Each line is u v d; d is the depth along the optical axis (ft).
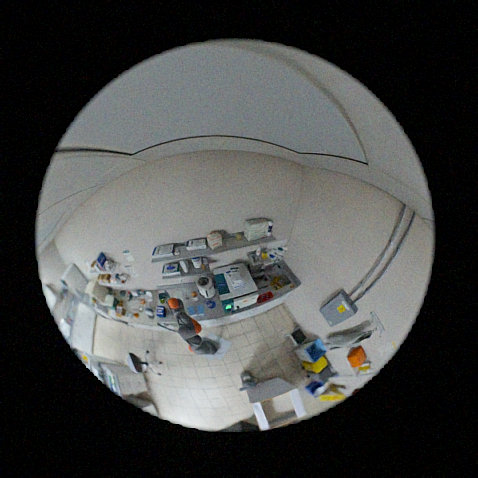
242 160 2.882
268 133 1.160
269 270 6.236
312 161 2.241
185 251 3.499
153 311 3.491
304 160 2.453
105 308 1.803
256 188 3.568
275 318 5.747
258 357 3.268
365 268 1.475
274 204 4.156
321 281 3.556
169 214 3.081
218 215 3.696
